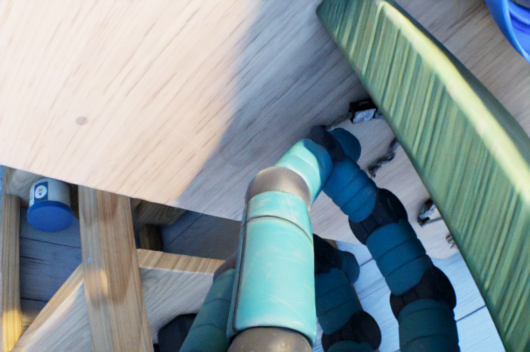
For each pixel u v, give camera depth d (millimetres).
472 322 453
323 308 153
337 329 149
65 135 151
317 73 164
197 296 447
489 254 78
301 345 78
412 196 293
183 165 188
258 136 186
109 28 120
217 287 128
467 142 87
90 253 339
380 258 136
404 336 117
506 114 186
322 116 187
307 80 166
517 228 74
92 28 118
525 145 153
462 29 164
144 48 131
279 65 155
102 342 292
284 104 174
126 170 179
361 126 203
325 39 150
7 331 580
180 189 202
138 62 135
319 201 254
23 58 117
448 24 159
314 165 125
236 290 90
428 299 121
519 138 149
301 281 89
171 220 924
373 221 139
